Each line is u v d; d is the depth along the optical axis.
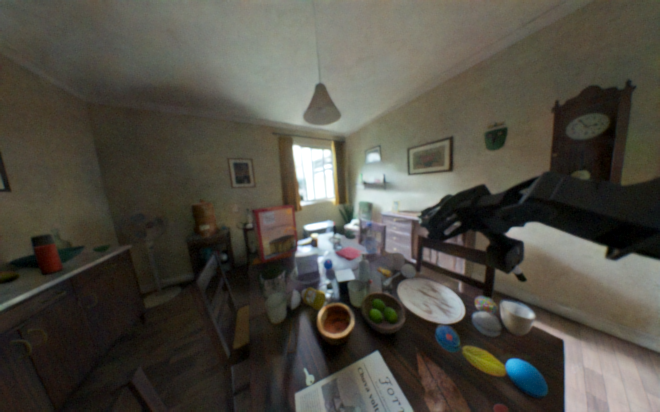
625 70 0.855
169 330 1.333
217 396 0.866
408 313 0.581
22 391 0.583
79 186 1.405
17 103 1.009
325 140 3.270
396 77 1.713
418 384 0.368
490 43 1.310
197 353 1.124
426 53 1.398
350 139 3.403
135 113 1.770
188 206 2.108
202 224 1.875
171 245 2.032
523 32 1.173
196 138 2.108
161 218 1.961
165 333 1.303
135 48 1.114
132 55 1.167
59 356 0.742
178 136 2.002
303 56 1.349
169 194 1.991
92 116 1.588
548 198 0.138
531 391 0.304
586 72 0.975
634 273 0.902
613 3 0.848
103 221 1.609
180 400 0.848
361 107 2.356
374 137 2.779
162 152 1.927
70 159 1.350
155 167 1.900
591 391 0.730
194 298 0.629
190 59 1.270
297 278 0.865
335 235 1.419
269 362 0.443
